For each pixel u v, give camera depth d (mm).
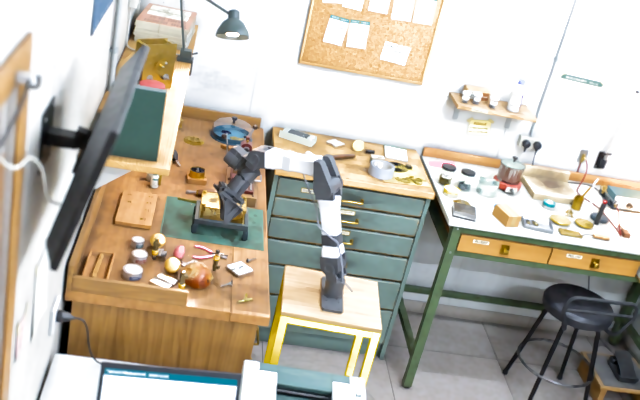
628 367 4253
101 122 1705
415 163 4042
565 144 4250
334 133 4147
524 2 3917
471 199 3850
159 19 3500
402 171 3903
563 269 3783
